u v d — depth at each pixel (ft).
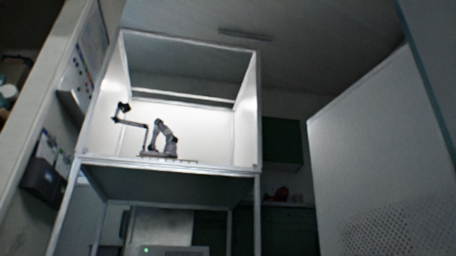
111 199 8.206
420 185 3.069
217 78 13.872
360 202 3.761
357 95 4.260
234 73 13.561
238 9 10.468
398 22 10.963
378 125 3.777
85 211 10.095
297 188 12.183
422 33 1.793
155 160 5.918
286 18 10.823
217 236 8.957
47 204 5.522
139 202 8.385
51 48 5.549
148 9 10.432
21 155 4.502
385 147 3.597
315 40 11.781
